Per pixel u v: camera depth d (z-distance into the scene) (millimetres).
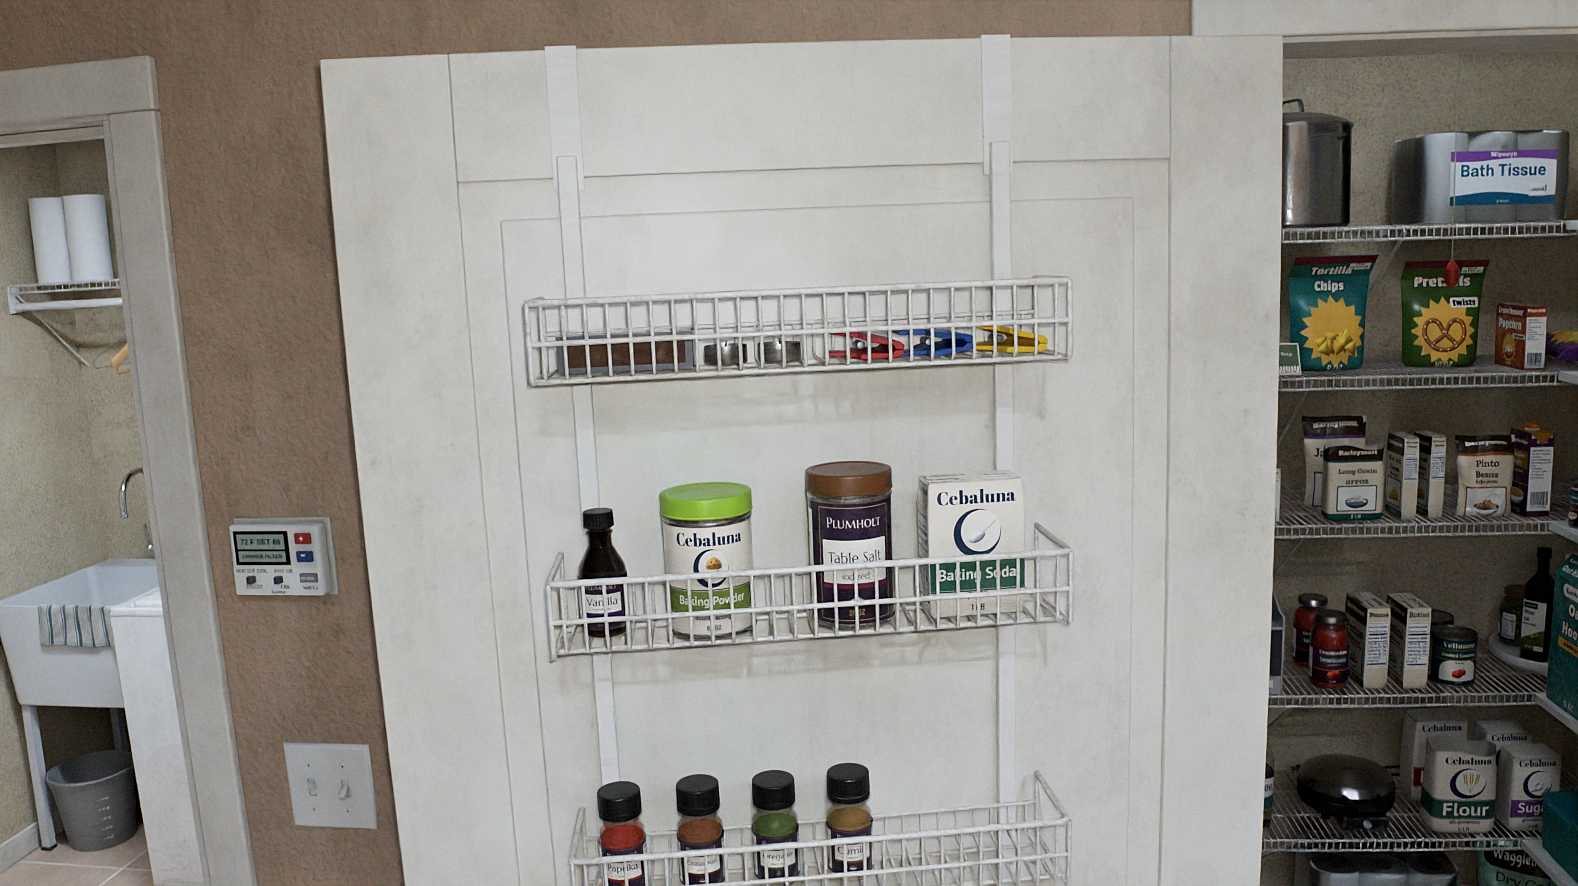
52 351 3861
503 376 1080
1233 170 1105
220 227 1327
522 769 1141
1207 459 1149
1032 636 1164
